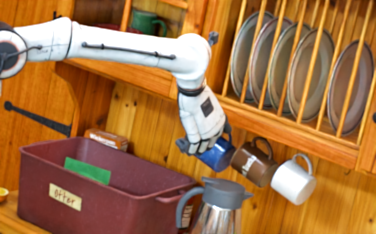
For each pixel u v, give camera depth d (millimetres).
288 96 2520
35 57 2048
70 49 2063
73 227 2689
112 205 2607
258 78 2638
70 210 2685
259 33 2583
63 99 3275
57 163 2916
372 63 2610
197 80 2230
